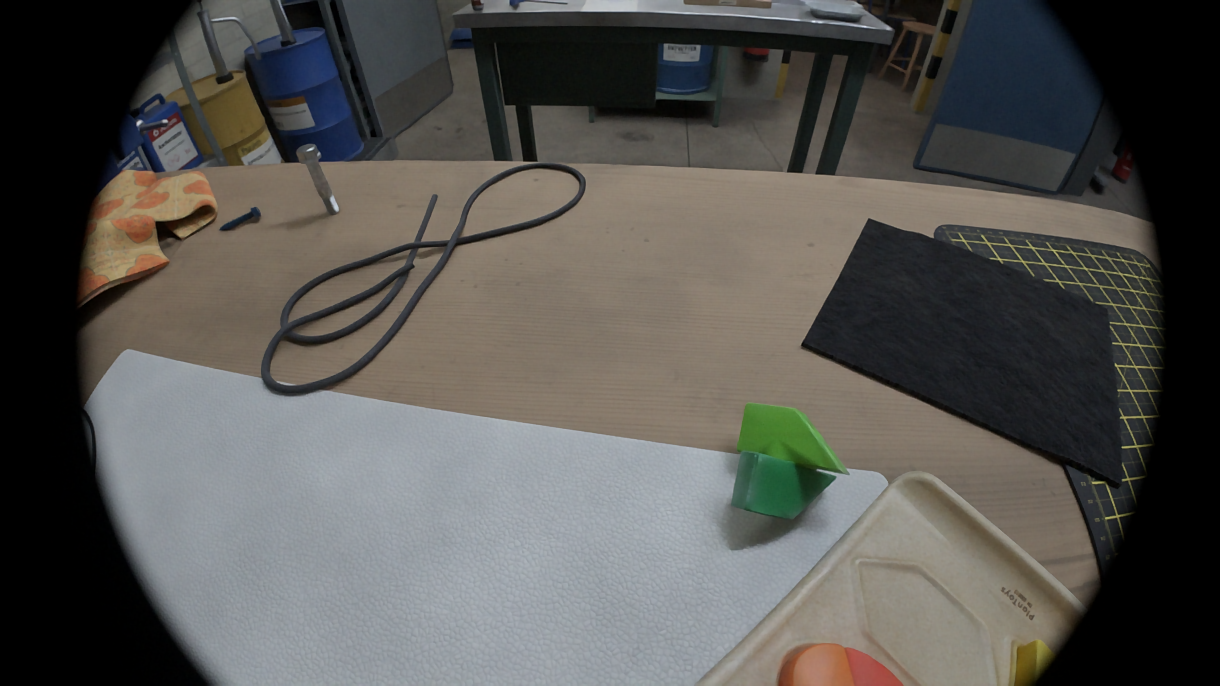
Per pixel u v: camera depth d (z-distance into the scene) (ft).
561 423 0.941
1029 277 1.235
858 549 0.715
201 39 5.322
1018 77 6.431
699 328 1.125
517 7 4.051
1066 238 1.409
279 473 0.842
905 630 0.626
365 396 0.985
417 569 0.732
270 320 1.146
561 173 1.657
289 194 1.596
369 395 0.987
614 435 0.922
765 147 8.403
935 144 7.573
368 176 1.666
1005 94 6.680
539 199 1.535
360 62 7.446
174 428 0.901
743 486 0.746
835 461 0.729
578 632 0.673
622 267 1.288
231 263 1.319
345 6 6.793
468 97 10.247
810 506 0.809
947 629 0.626
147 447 0.864
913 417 0.946
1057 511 0.785
